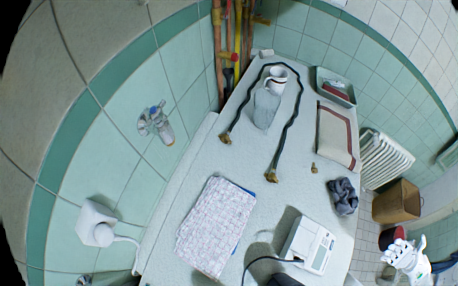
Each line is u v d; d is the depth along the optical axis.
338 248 0.376
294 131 0.567
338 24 0.519
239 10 0.427
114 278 0.239
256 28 0.733
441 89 0.281
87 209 0.158
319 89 0.643
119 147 0.234
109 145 0.209
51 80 0.068
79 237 0.145
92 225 0.153
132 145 0.271
